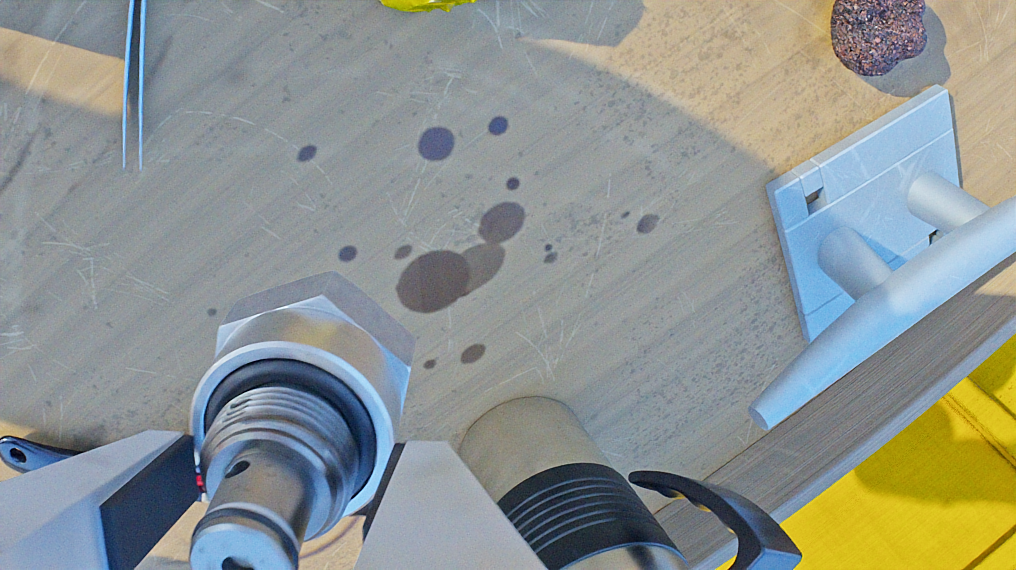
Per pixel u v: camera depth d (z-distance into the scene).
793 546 0.293
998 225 0.377
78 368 0.347
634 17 0.344
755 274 0.435
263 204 0.338
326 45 0.313
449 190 0.360
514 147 0.359
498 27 0.330
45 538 0.080
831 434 0.477
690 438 0.483
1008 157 0.455
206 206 0.330
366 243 0.361
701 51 0.361
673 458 0.487
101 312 0.338
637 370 0.443
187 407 0.374
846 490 1.322
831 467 0.462
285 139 0.327
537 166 0.367
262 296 0.143
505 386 0.422
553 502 0.358
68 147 0.300
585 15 0.338
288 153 0.330
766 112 0.387
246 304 0.142
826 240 0.423
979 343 0.457
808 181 0.402
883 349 0.495
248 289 0.354
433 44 0.326
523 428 0.406
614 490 0.367
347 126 0.332
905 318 0.376
